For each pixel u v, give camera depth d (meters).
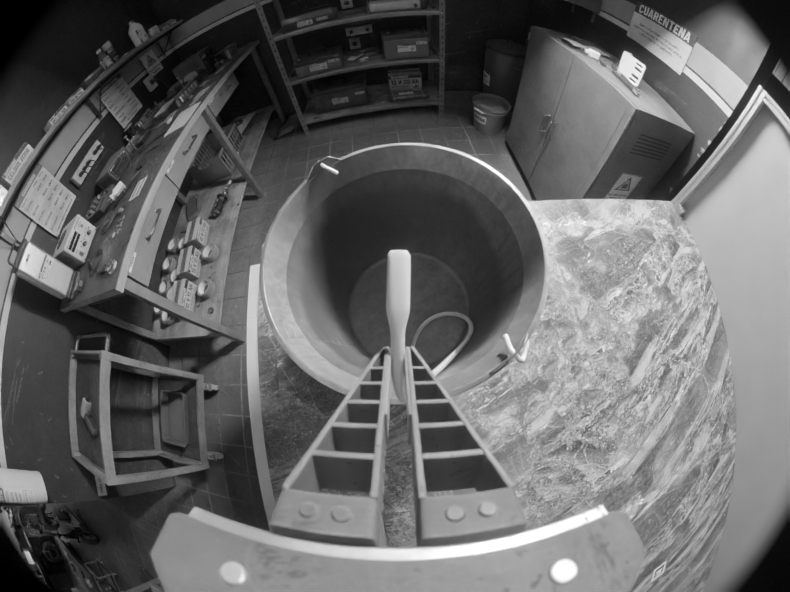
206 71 1.120
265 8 1.006
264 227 1.578
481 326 0.392
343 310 0.484
